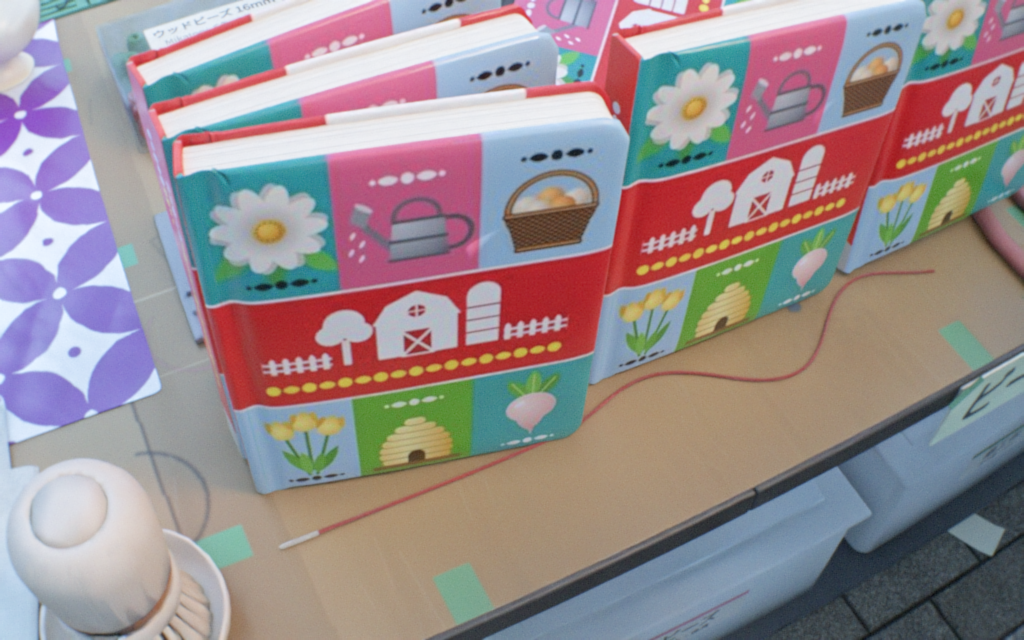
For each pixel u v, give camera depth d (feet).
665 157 1.439
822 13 1.428
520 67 1.353
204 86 1.275
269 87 1.254
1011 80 1.774
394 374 1.465
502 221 1.293
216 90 1.232
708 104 1.395
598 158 1.255
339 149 1.181
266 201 1.169
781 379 1.820
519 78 1.365
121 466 1.647
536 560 1.576
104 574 1.157
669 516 1.635
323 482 1.650
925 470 3.287
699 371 1.829
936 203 1.947
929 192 1.904
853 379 1.830
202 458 1.667
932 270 2.012
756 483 1.680
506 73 1.348
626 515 1.634
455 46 1.328
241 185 1.145
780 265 1.796
